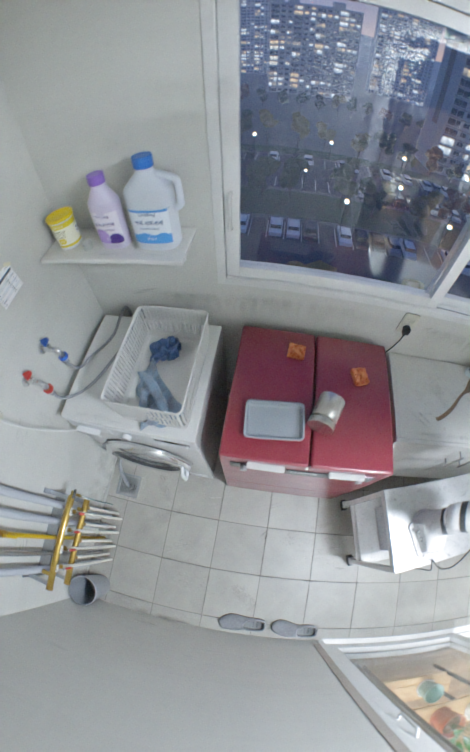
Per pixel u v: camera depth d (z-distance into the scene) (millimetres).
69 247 930
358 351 1242
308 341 1268
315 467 1008
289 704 634
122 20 367
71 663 642
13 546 896
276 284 1148
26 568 888
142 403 1119
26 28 325
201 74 515
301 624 1366
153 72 510
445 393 1266
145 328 1337
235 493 1774
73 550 1108
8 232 752
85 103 577
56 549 1022
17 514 865
